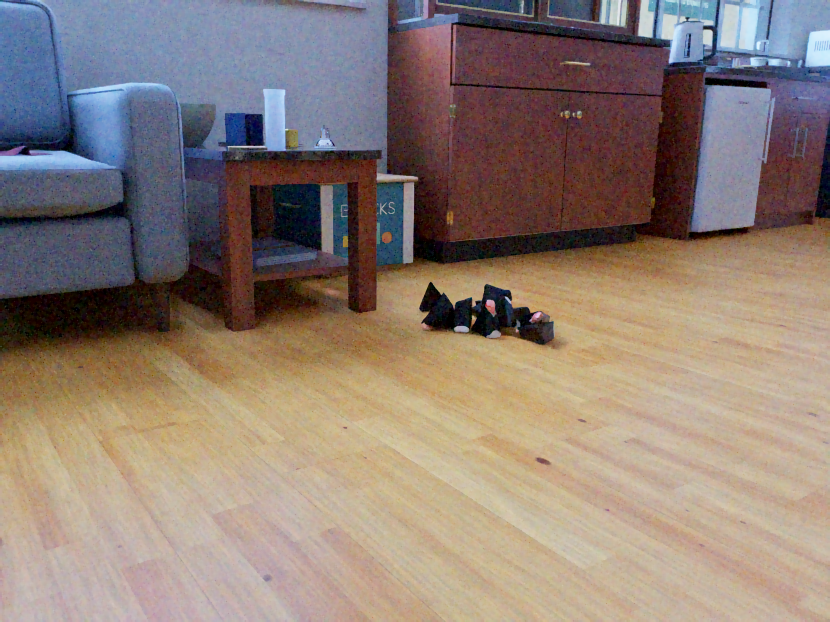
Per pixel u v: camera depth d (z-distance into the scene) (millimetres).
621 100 3155
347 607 798
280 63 2690
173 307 2098
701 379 1551
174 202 1736
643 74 3202
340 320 1983
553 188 3025
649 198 3398
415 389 1466
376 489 1058
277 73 2690
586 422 1313
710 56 3565
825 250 3288
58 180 1574
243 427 1270
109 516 978
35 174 1548
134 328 1877
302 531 946
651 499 1042
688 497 1050
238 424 1282
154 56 2435
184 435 1234
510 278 2577
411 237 2689
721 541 939
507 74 2763
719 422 1323
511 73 2773
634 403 1408
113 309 2066
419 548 912
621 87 3138
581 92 3035
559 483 1085
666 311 2134
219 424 1281
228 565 872
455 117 2661
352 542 923
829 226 4138
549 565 881
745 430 1290
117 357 1642
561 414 1348
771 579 862
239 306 1851
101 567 866
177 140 1719
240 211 1802
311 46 2746
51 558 883
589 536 945
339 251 2531
